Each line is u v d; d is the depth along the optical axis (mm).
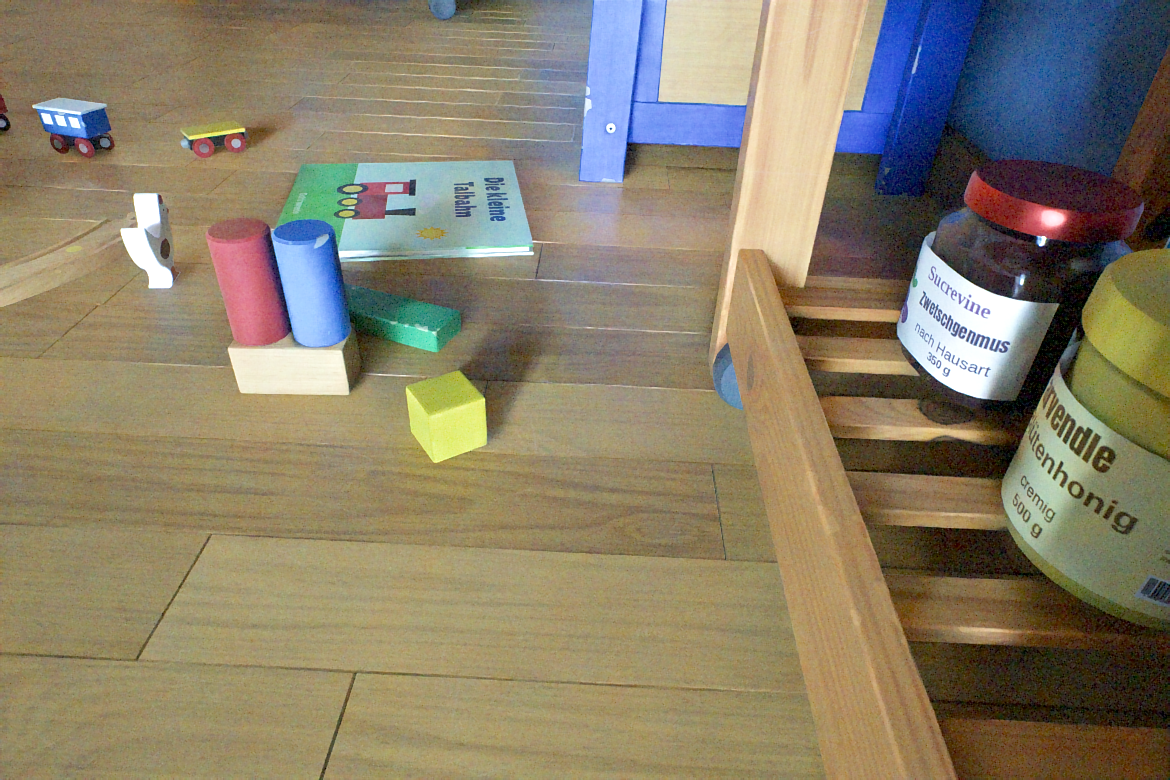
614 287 583
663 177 788
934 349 327
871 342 383
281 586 338
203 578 340
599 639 321
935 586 254
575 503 388
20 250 599
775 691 304
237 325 429
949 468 421
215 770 270
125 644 311
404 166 761
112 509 373
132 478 391
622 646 319
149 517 369
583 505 387
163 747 277
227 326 517
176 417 434
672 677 308
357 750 278
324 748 278
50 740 277
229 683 298
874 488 293
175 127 866
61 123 757
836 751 222
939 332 323
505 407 453
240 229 410
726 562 359
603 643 320
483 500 387
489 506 384
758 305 363
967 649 324
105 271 575
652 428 441
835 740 223
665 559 359
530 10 1588
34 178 724
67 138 773
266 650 311
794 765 279
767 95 370
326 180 722
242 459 406
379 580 343
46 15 1364
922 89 706
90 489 384
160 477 393
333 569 347
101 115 766
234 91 998
